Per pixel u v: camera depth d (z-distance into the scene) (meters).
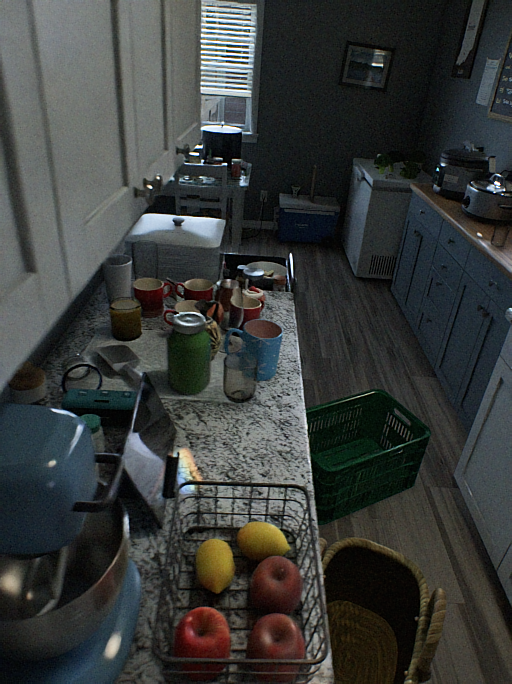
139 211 0.728
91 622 0.533
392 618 1.574
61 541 0.484
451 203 2.939
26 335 0.386
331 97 4.556
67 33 0.441
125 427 1.001
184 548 0.770
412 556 1.833
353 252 4.267
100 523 0.667
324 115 4.636
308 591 0.670
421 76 4.456
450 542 1.900
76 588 0.653
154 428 0.875
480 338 2.271
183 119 1.118
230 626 0.669
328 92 4.535
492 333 2.176
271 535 0.733
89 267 0.524
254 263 2.006
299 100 4.573
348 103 4.580
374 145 4.768
